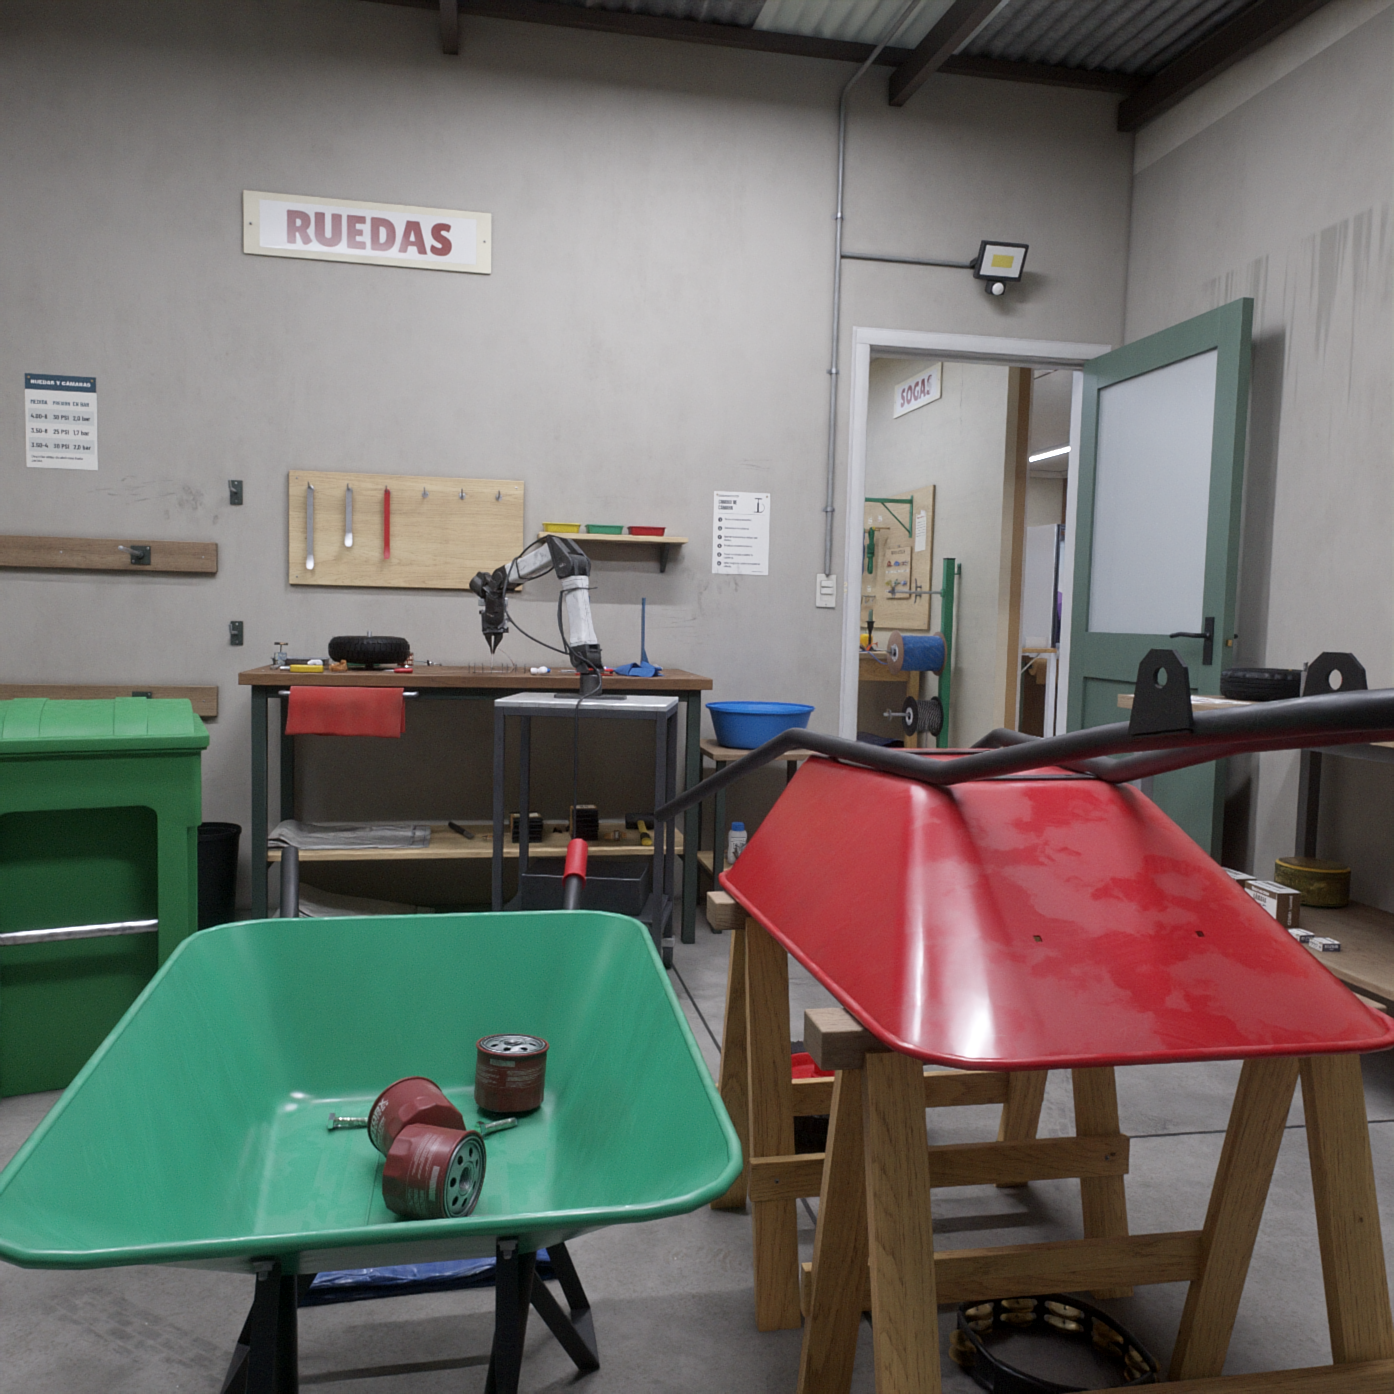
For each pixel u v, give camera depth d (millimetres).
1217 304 3758
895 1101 1202
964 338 4161
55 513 3639
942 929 1250
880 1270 1170
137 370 3654
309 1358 1560
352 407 3786
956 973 1199
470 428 3863
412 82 3750
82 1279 1732
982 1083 2014
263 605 3777
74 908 2386
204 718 3768
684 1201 880
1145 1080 2576
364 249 3747
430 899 3951
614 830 3648
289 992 1601
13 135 3542
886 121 4061
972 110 4118
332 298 3750
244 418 3725
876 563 7182
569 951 1691
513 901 3172
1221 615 3464
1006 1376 1490
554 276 3880
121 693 3687
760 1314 1642
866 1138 1203
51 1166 956
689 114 3927
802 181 4019
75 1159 994
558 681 3383
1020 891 1301
